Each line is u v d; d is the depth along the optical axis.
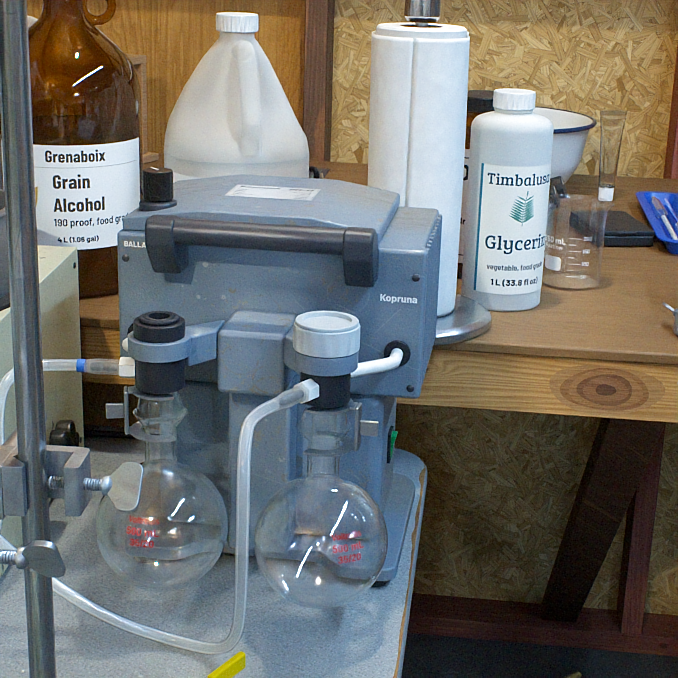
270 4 2.197
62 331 1.225
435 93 1.207
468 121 2.096
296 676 0.954
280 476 1.069
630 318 1.349
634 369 1.260
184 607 1.045
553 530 2.429
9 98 0.525
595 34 2.148
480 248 1.347
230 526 1.091
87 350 1.324
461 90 1.225
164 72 2.254
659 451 2.262
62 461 0.590
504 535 2.444
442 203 1.245
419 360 1.053
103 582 1.080
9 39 0.518
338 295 1.046
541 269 1.368
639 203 1.917
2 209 1.076
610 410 1.275
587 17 2.141
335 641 1.002
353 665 0.970
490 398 1.287
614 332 1.301
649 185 2.054
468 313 1.301
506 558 2.458
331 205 1.087
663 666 2.348
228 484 1.118
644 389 1.265
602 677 2.308
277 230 0.994
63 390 1.238
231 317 1.035
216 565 1.114
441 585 2.492
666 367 1.255
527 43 2.165
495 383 1.281
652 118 2.178
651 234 1.647
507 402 1.286
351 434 1.086
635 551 2.325
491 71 2.186
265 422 1.056
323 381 0.948
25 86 0.527
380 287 1.039
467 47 1.220
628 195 1.972
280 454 1.063
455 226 1.268
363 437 1.085
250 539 1.091
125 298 1.076
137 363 0.973
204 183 1.174
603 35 2.147
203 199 1.092
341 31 2.196
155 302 1.073
